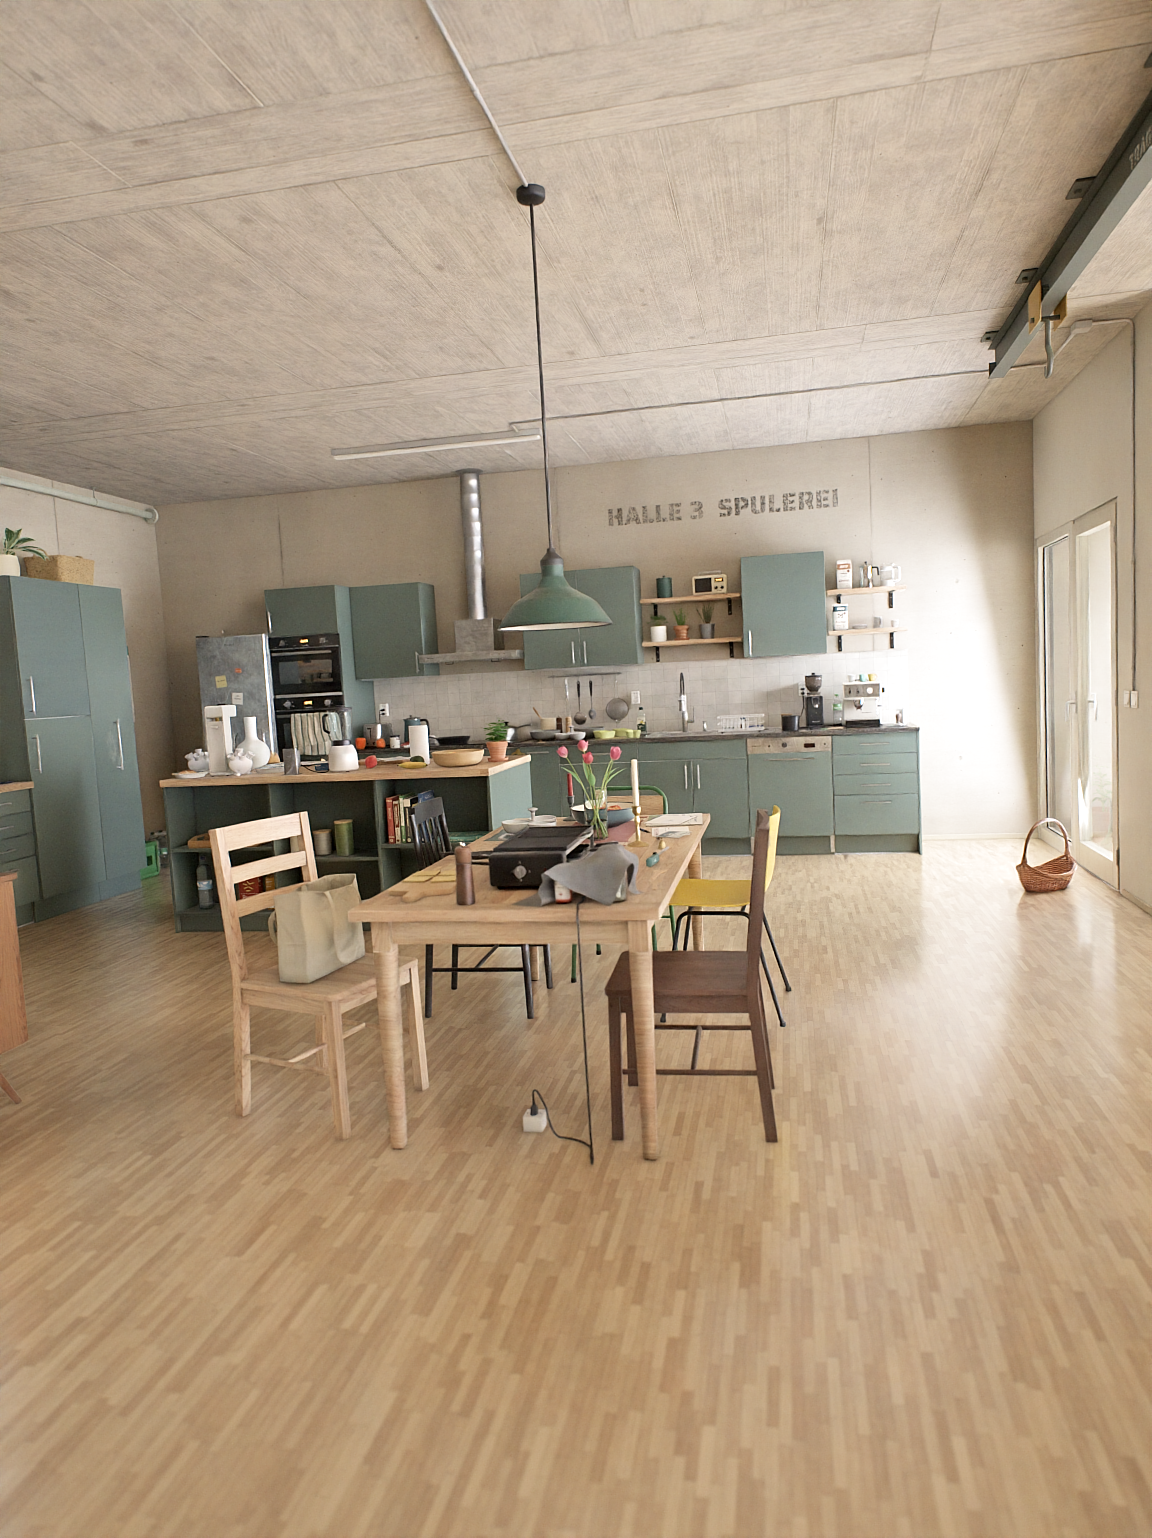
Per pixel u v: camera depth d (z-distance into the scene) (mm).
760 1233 2424
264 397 5649
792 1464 1723
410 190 3399
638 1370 1972
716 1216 2510
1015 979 4222
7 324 4403
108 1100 3460
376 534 8226
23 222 3492
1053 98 3063
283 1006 3133
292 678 8087
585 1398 1904
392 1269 2359
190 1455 1820
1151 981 4109
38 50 2589
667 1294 2207
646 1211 2550
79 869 6695
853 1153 2795
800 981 4345
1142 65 2922
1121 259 4351
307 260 3903
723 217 3726
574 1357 2020
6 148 3031
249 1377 2016
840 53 2777
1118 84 3011
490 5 2502
